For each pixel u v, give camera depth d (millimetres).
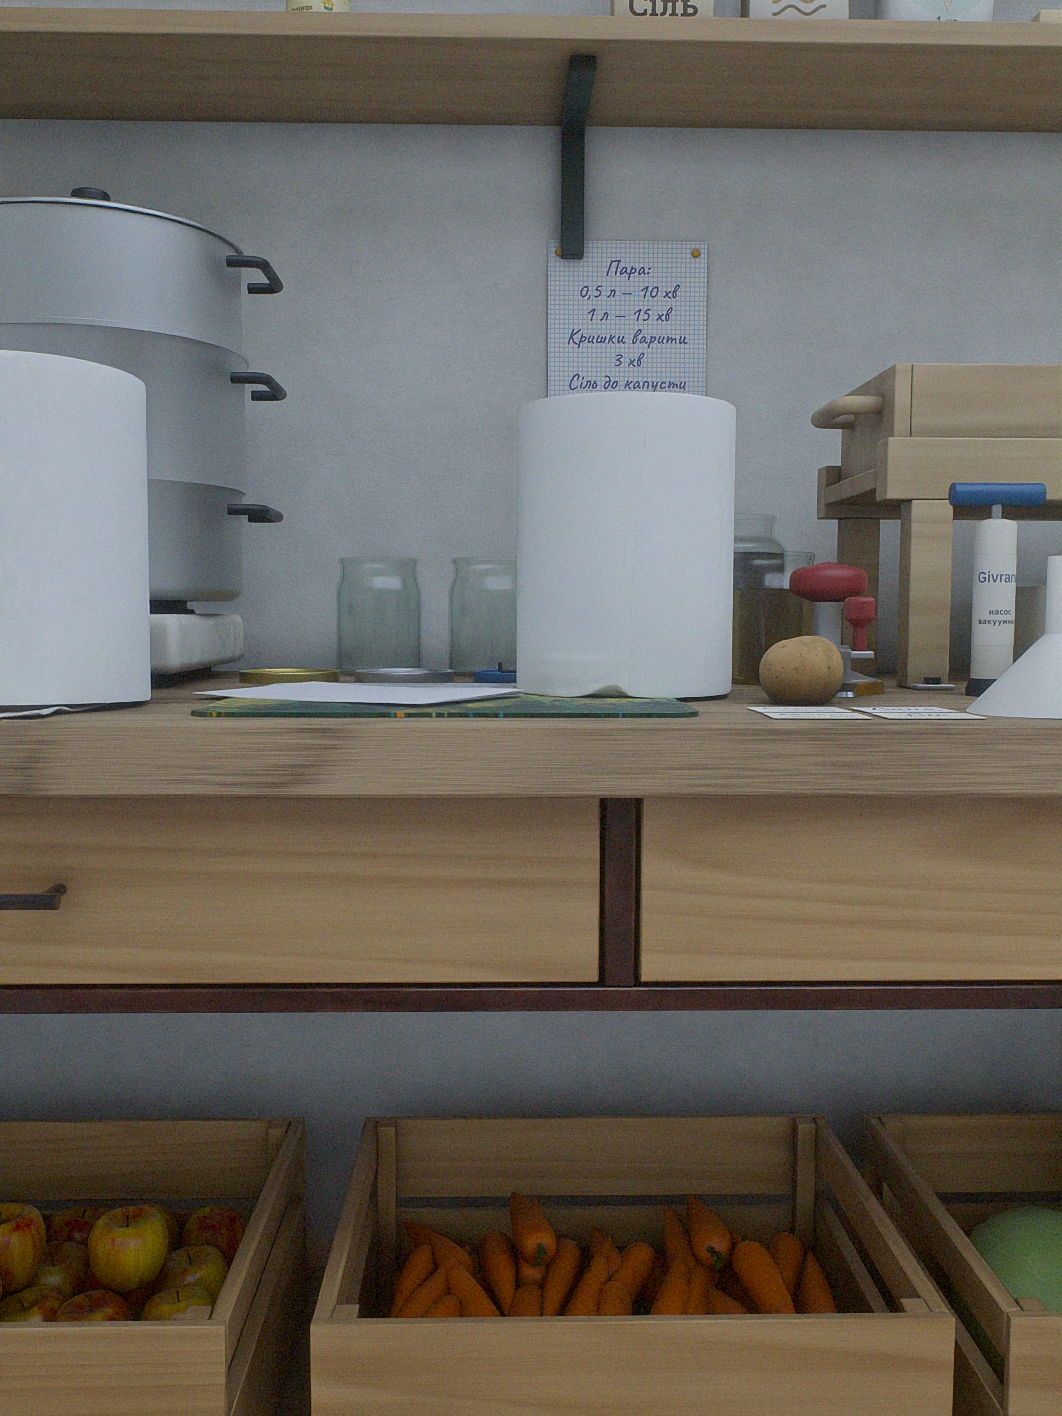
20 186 1294
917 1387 880
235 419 1101
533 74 1175
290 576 1332
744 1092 1389
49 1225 1139
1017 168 1317
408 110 1260
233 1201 1384
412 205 1305
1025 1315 881
